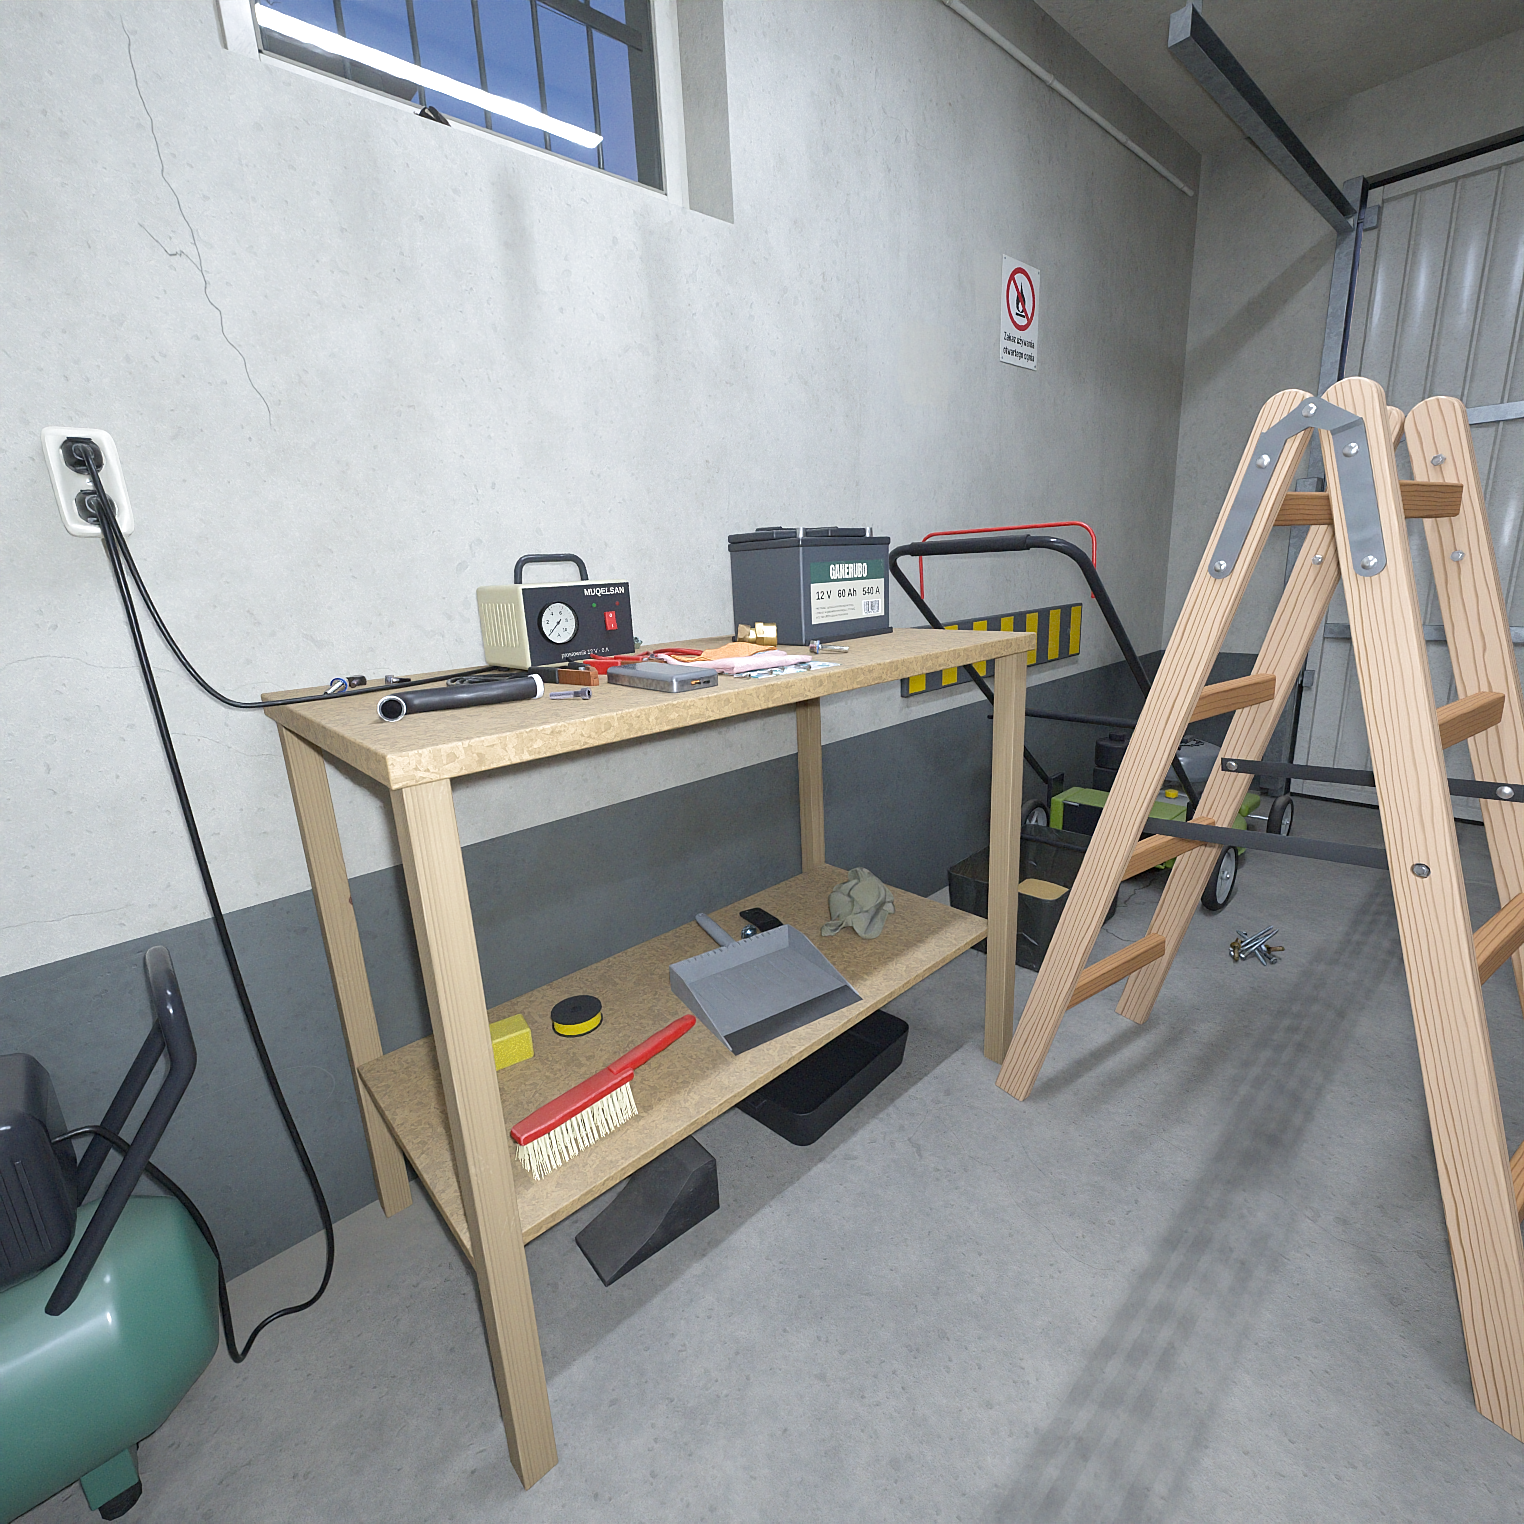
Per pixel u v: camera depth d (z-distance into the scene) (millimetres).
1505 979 1647
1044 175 2048
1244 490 921
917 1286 1018
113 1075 951
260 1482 832
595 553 1300
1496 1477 782
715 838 1589
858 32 1527
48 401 823
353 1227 1157
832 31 1481
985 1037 1466
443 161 1051
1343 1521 753
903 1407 874
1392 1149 1206
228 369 924
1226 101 1674
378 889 1137
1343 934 1867
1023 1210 1128
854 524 1738
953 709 2135
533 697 832
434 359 1081
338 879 1048
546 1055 1104
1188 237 2722
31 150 788
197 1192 1034
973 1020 1596
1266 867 2274
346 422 1018
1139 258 2491
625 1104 969
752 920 1463
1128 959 1393
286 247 945
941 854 2206
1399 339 2433
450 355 1094
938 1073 1438
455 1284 1055
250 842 1015
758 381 1486
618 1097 981
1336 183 2448
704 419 1412
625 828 1428
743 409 1471
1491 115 2174
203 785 970
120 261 845
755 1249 1086
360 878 1117
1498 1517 750
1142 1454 817
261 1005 1053
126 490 846
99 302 839
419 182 1035
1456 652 999
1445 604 997
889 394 1753
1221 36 2070
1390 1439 819
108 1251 765
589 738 714
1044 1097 1360
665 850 1502
